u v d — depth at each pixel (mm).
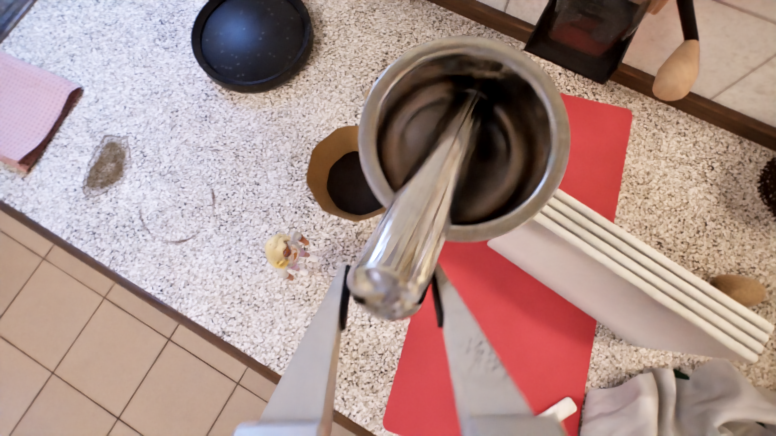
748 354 313
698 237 504
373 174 183
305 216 531
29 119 571
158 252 528
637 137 537
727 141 531
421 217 145
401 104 219
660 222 510
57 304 1430
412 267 131
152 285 518
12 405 1356
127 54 601
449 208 157
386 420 466
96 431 1326
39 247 1482
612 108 545
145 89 586
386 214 150
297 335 496
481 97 209
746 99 492
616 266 332
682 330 345
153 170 556
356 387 480
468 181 237
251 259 521
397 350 487
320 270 514
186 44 601
